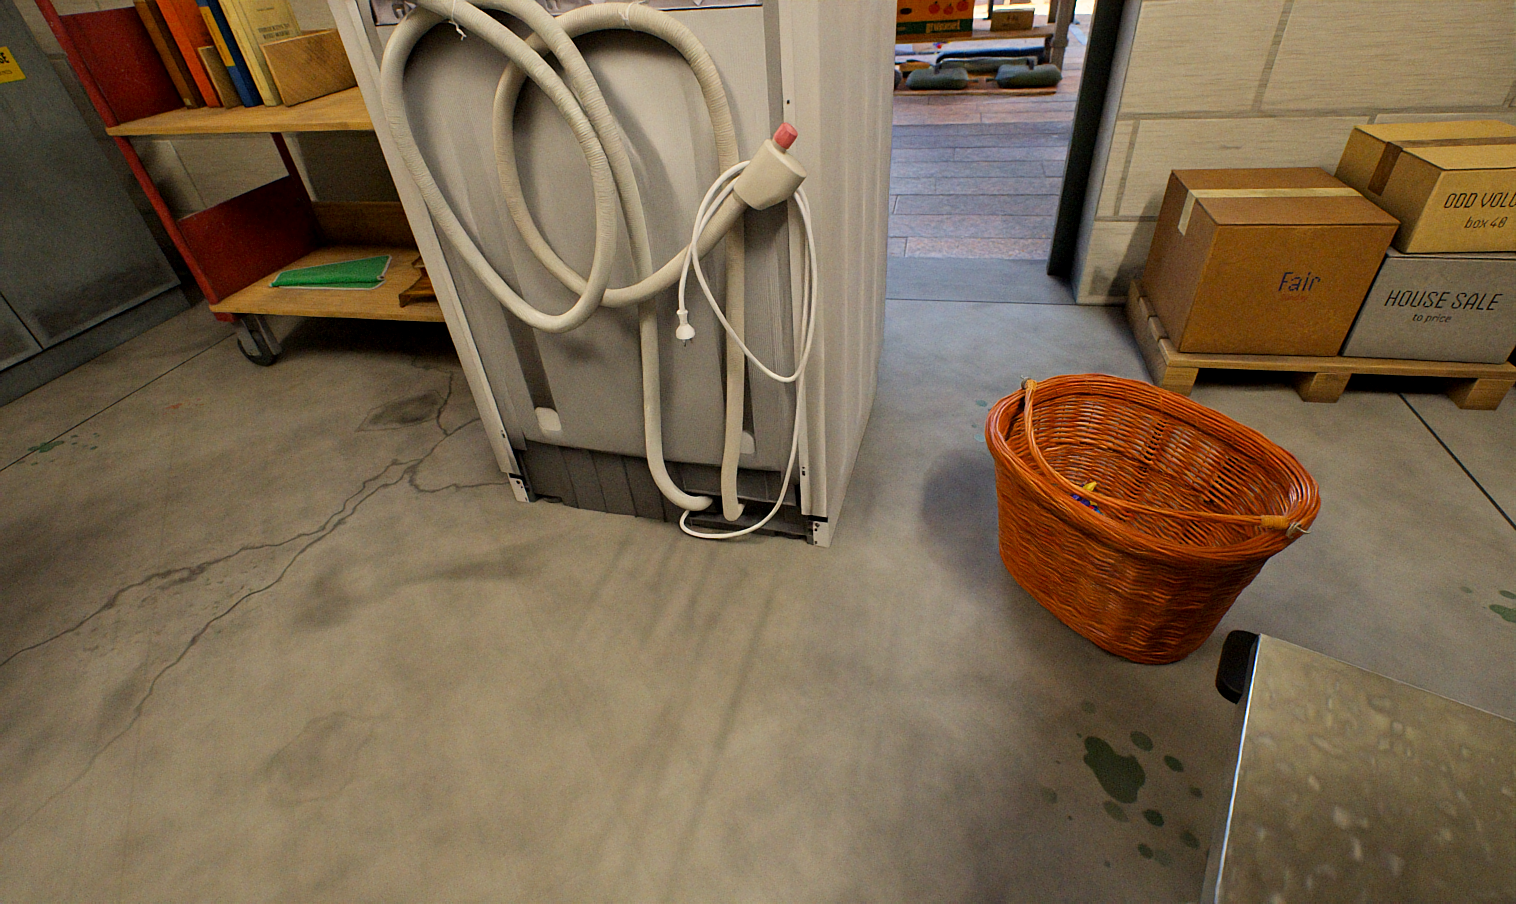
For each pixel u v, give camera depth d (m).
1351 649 0.976
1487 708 0.894
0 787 0.946
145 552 1.313
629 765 0.913
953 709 0.946
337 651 1.095
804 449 1.071
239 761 0.954
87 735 1.003
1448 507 1.178
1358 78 1.447
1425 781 0.629
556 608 1.136
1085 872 0.777
